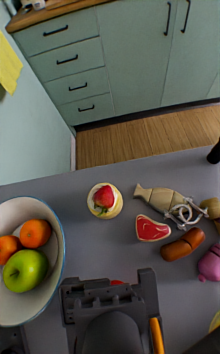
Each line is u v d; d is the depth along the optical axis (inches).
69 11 21.94
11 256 9.20
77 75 33.45
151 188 11.61
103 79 35.30
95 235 11.29
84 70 32.58
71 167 45.10
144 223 10.30
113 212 10.51
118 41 27.81
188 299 8.56
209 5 22.75
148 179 12.48
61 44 26.94
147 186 12.24
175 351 7.50
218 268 7.78
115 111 45.69
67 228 11.89
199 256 9.48
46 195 13.52
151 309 5.68
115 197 10.50
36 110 30.35
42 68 30.65
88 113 45.01
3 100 20.89
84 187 13.20
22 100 25.78
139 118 53.16
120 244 10.72
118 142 50.23
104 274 10.04
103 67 32.51
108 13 23.29
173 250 8.98
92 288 5.17
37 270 9.00
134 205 11.76
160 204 10.88
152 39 27.98
